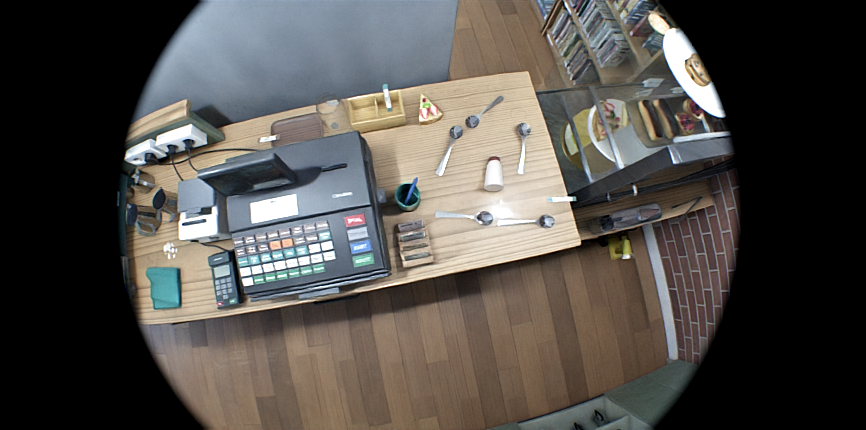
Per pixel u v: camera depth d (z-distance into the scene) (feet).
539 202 2.979
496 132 3.114
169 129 2.490
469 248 2.868
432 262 2.831
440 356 5.465
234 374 5.238
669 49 1.778
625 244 5.527
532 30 6.982
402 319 5.577
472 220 2.922
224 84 2.575
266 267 2.310
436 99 3.169
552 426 4.892
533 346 5.543
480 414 5.266
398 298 5.650
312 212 2.313
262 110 3.150
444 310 5.633
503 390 5.366
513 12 7.080
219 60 2.239
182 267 2.733
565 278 5.816
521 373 5.437
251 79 2.600
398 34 2.531
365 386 5.311
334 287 2.475
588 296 5.757
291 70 2.635
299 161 2.391
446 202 2.950
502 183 2.830
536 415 5.278
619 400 4.618
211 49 2.086
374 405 5.246
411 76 3.205
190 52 2.038
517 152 3.078
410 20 2.387
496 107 3.173
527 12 7.101
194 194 2.484
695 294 4.770
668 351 5.546
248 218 2.287
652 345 5.580
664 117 2.382
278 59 2.451
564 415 4.935
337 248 2.364
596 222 3.734
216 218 2.487
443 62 3.045
